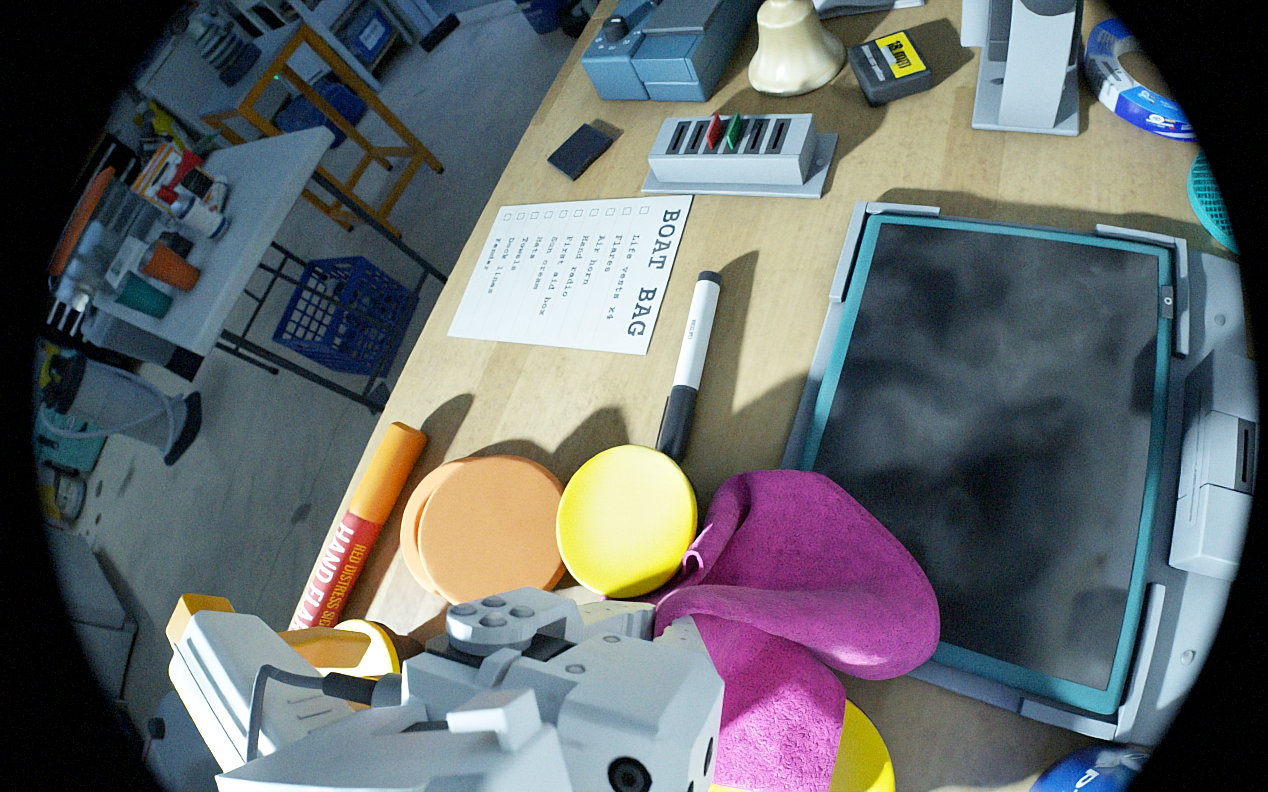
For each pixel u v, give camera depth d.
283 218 1.151
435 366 0.461
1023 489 0.244
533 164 0.512
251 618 0.149
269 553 1.809
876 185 0.356
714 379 0.351
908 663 0.225
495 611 0.130
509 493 0.339
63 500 2.589
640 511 0.282
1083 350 0.253
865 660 0.216
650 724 0.091
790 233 0.369
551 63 2.224
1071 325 0.260
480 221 0.511
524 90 2.222
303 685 0.120
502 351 0.436
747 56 0.453
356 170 2.285
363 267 1.738
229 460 2.122
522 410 0.406
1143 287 0.250
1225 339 0.232
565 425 0.385
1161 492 0.227
